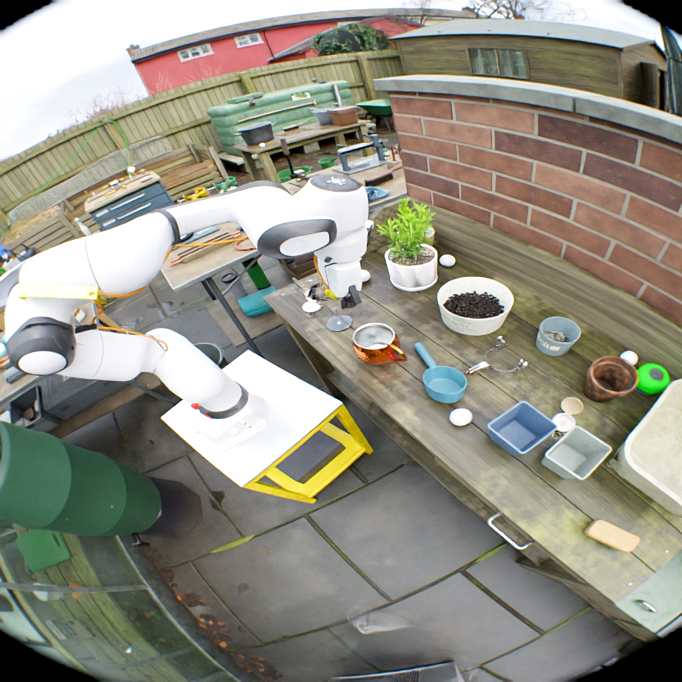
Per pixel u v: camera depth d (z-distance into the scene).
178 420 1.010
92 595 0.802
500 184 0.792
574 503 0.522
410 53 3.945
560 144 0.562
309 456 1.298
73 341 0.431
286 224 0.472
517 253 0.850
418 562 1.108
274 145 2.567
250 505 1.404
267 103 3.623
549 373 0.735
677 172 0.392
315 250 0.526
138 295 2.687
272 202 0.494
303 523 1.313
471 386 0.755
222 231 1.447
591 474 0.554
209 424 0.887
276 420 0.961
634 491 0.498
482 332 0.832
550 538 0.484
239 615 0.991
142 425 1.801
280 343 2.050
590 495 0.524
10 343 0.369
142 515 1.029
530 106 0.530
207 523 1.358
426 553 1.132
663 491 0.396
